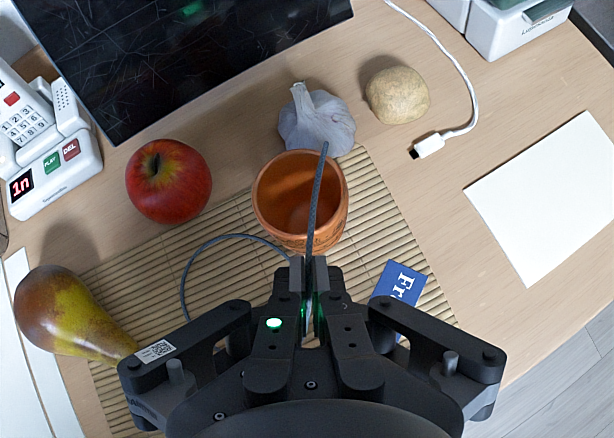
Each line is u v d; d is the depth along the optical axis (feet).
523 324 0.987
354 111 1.238
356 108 1.241
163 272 1.151
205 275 1.133
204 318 0.522
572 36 1.236
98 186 1.280
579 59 1.204
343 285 0.631
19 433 1.042
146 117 1.231
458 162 1.147
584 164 1.083
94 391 1.072
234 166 1.232
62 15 0.934
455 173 1.138
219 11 1.117
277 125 1.256
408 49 1.287
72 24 0.963
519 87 1.197
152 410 0.404
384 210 1.125
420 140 1.183
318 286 0.603
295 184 1.075
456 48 1.268
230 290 1.111
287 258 1.108
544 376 3.486
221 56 1.208
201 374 0.487
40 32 0.933
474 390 0.417
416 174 1.152
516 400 3.462
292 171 1.024
